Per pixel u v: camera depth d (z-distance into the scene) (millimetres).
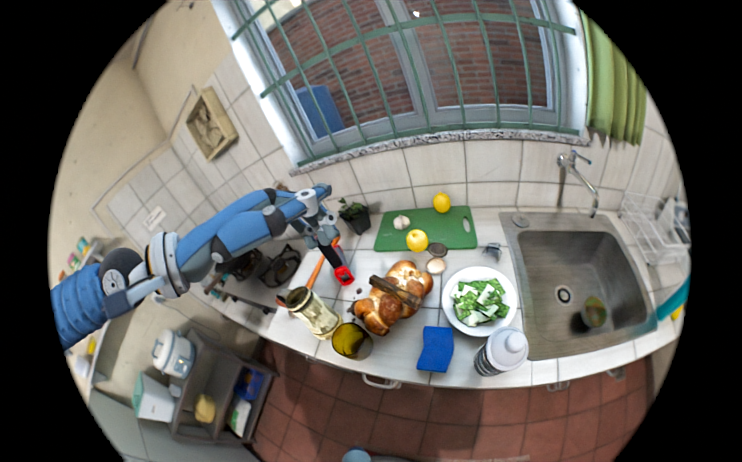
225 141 565
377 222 734
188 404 630
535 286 497
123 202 417
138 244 544
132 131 343
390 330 431
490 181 526
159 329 625
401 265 486
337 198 779
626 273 210
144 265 108
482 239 511
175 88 359
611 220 305
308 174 712
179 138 619
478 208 603
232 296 902
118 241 409
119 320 363
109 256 70
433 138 471
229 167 758
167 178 692
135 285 87
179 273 143
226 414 811
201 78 358
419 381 326
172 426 326
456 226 568
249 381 1071
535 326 294
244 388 1055
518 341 176
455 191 604
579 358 190
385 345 409
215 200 1019
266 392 1029
